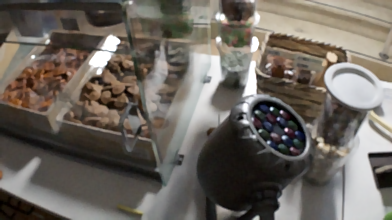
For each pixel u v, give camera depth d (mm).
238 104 502
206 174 529
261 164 443
